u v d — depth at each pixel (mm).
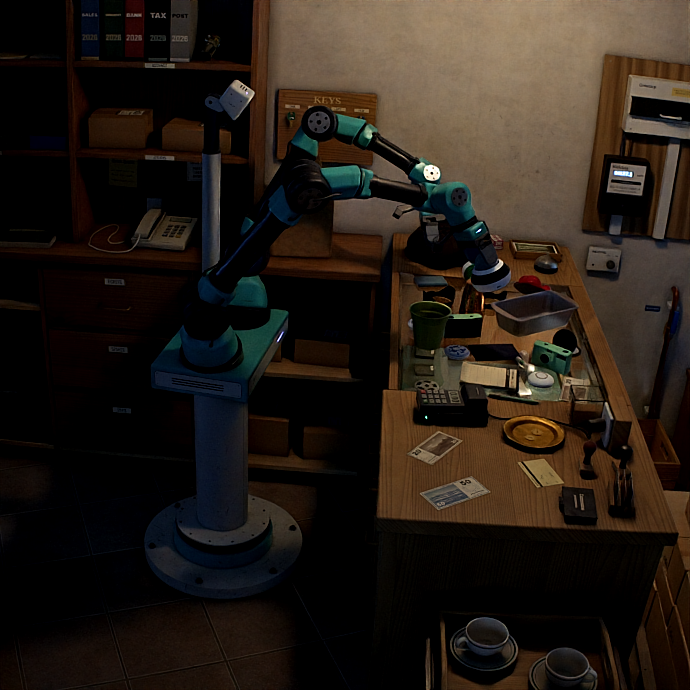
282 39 3286
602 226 3511
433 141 3425
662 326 3698
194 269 3291
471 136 3408
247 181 3521
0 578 3093
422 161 2968
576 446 2325
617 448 2292
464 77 3312
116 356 3476
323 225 3312
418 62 3298
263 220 2510
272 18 3253
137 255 3307
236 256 2561
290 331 3782
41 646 2830
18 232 3396
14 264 3714
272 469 3665
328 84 3351
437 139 3420
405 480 2167
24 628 2893
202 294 2612
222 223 3478
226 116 3413
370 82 3340
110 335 3439
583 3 3163
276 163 3494
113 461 3738
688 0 3125
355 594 3161
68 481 3624
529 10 3188
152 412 3575
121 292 3359
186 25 3038
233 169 3503
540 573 2112
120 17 3033
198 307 2609
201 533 3180
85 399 3567
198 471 3132
